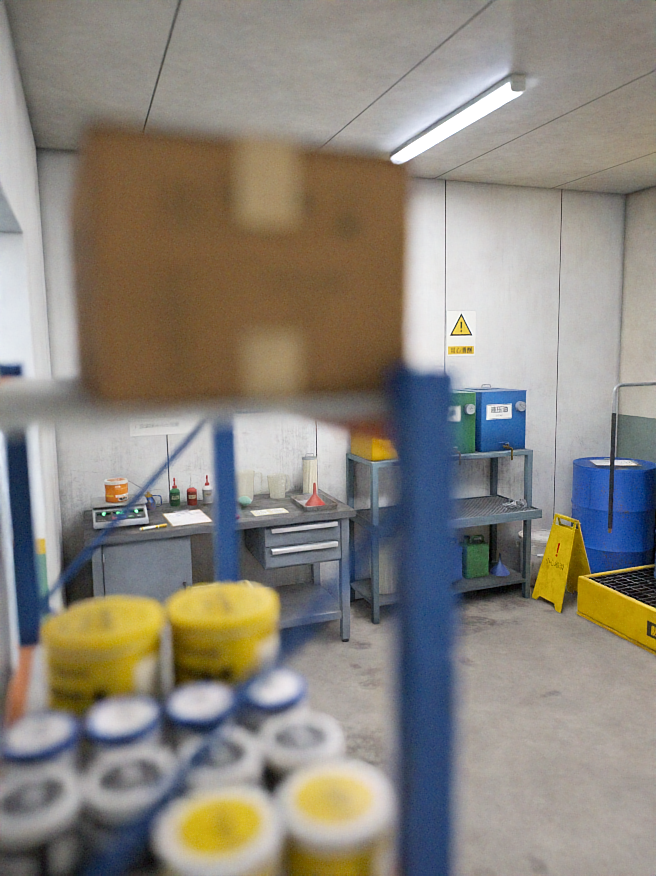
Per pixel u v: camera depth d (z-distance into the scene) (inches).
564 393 202.51
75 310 30.18
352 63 105.60
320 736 33.17
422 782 23.39
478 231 186.30
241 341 21.75
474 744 117.04
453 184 182.06
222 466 56.01
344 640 158.64
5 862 27.37
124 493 146.12
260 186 21.41
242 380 21.90
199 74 108.83
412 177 23.58
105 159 19.59
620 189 195.61
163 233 20.45
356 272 23.07
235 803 27.46
